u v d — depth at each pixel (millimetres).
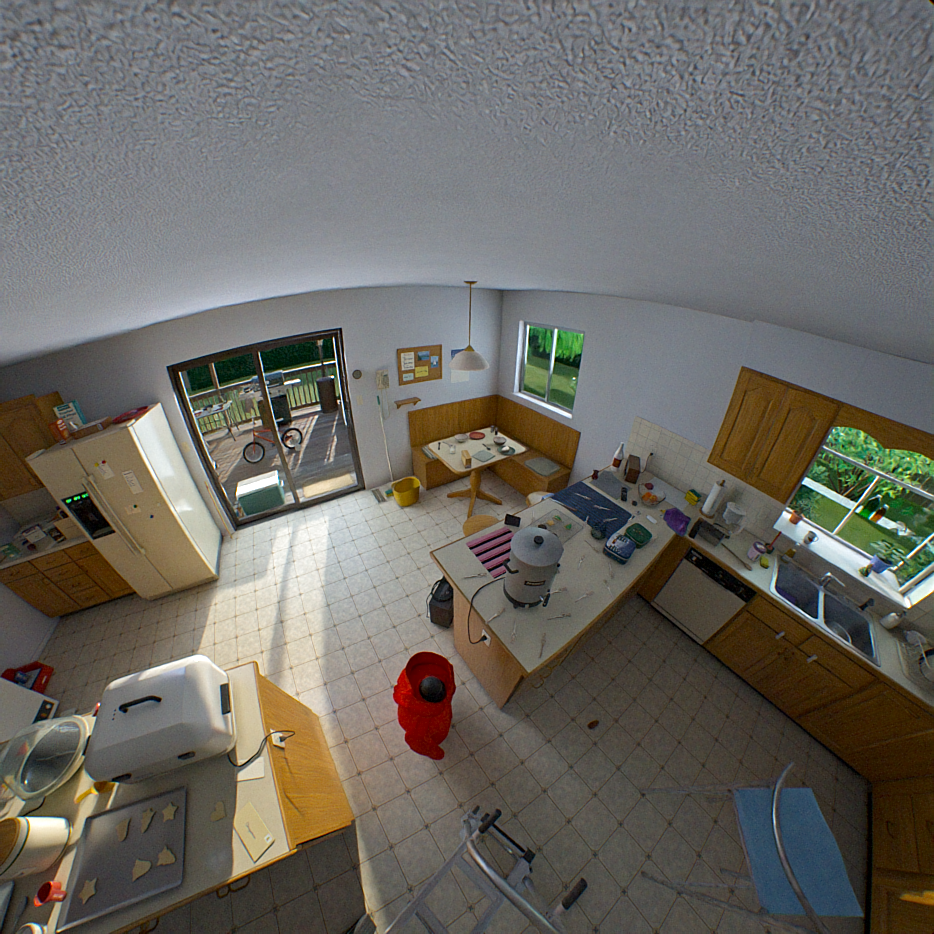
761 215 215
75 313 498
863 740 635
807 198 147
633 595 2123
